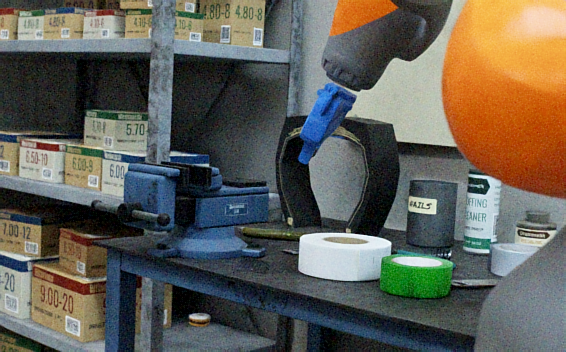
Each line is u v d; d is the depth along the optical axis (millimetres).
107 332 1729
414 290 1347
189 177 1593
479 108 668
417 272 1344
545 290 695
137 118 2163
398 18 1350
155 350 1984
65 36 2199
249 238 1828
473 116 674
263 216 1708
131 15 2054
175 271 1587
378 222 1913
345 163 2203
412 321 1211
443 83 721
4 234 2493
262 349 2263
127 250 1627
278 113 2347
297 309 1394
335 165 2224
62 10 2205
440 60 1961
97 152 2162
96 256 2270
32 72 2796
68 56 2493
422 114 1998
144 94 2659
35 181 2292
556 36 652
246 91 2423
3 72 2720
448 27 1943
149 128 1944
